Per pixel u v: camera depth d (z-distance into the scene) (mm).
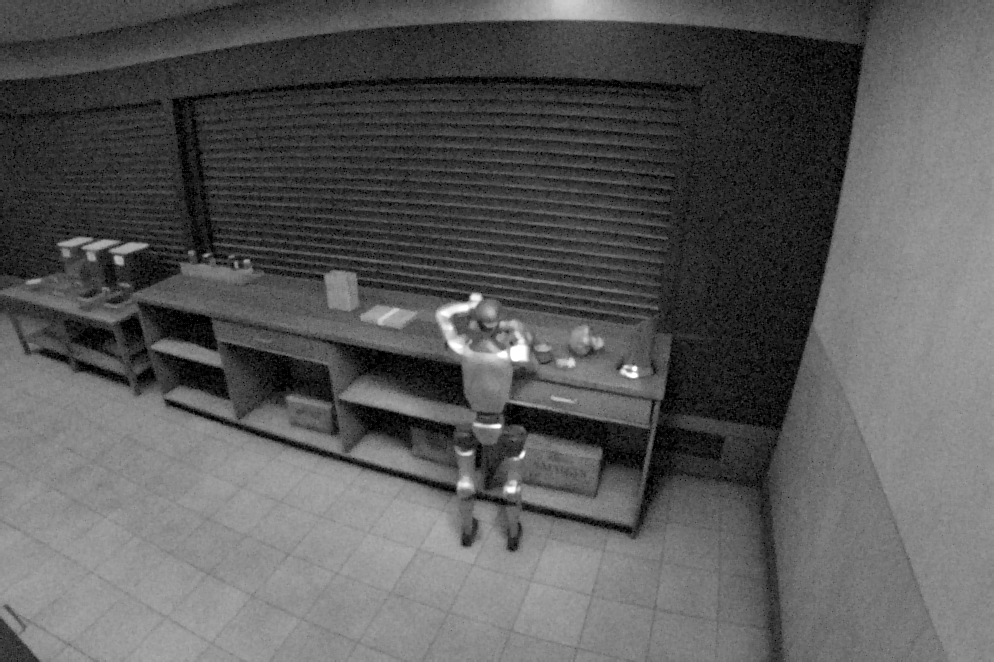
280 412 3389
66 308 3539
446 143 2835
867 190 1860
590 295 2953
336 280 2872
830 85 2051
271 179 3282
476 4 2369
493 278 3092
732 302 2609
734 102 2222
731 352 2718
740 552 2534
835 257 2234
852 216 2032
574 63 2366
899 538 1197
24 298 3720
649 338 2284
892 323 1512
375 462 2986
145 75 3123
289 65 2788
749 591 2301
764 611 2187
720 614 2191
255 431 3331
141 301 3101
